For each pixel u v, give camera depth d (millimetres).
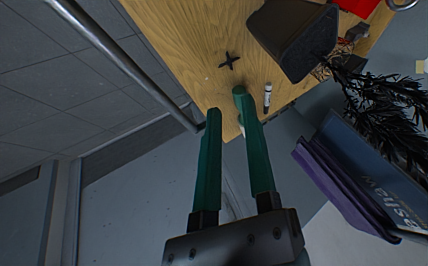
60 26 655
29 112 787
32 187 924
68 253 816
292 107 1265
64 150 1030
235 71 261
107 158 1131
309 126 1157
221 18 183
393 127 123
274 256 70
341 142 665
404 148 119
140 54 910
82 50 747
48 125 876
